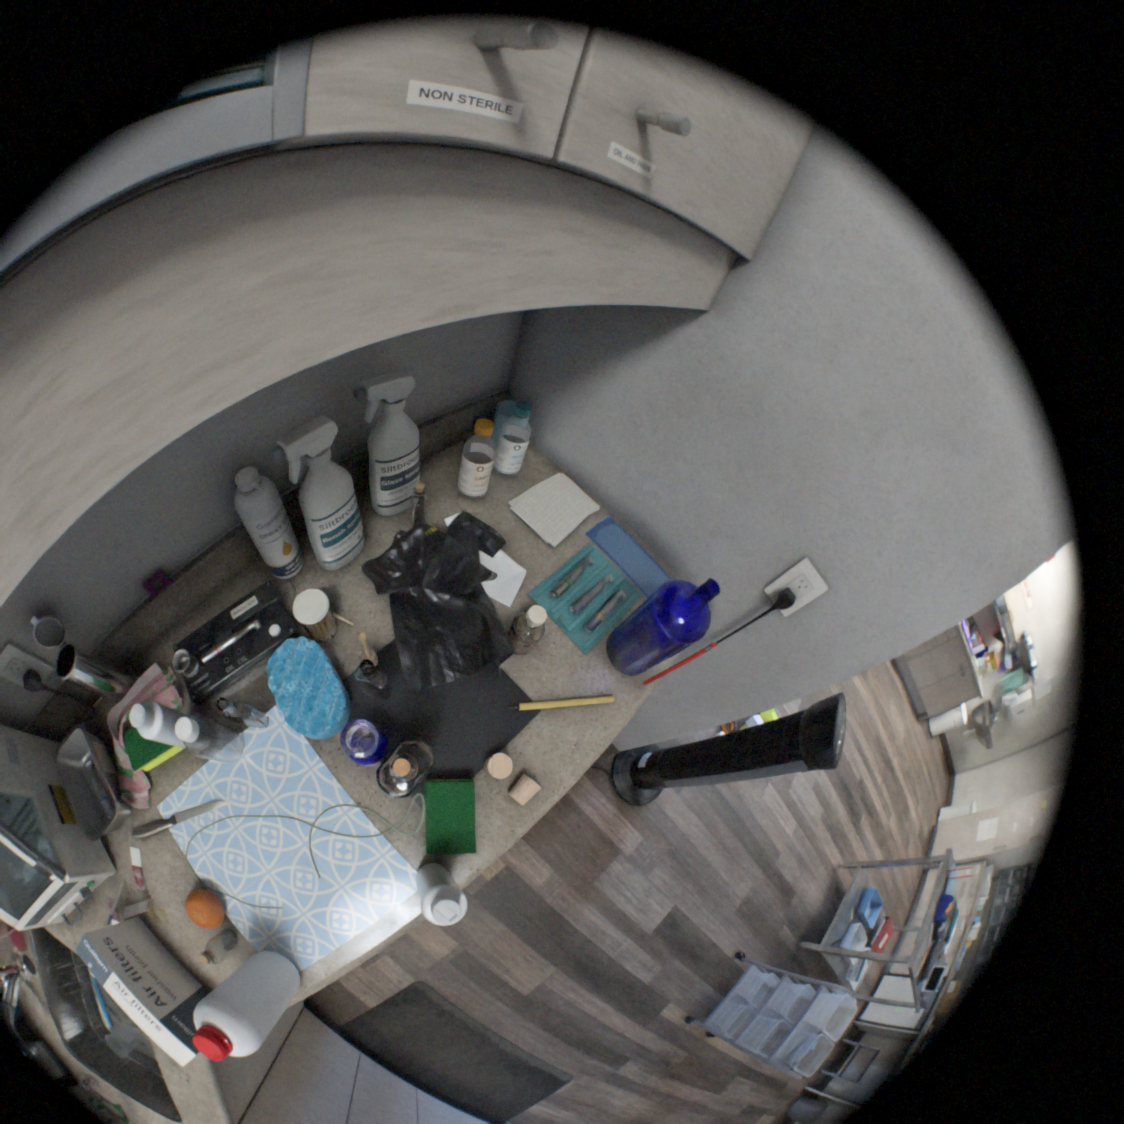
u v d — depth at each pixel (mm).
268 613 546
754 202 120
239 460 443
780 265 199
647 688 616
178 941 340
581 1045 928
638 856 1321
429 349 519
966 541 173
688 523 620
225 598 575
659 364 460
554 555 690
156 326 70
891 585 325
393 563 569
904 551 283
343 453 592
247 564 591
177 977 288
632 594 677
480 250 131
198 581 521
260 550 522
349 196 72
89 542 314
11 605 232
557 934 1167
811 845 1374
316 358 137
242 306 90
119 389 77
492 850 491
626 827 1367
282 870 433
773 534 484
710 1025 839
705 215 134
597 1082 812
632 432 592
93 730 440
